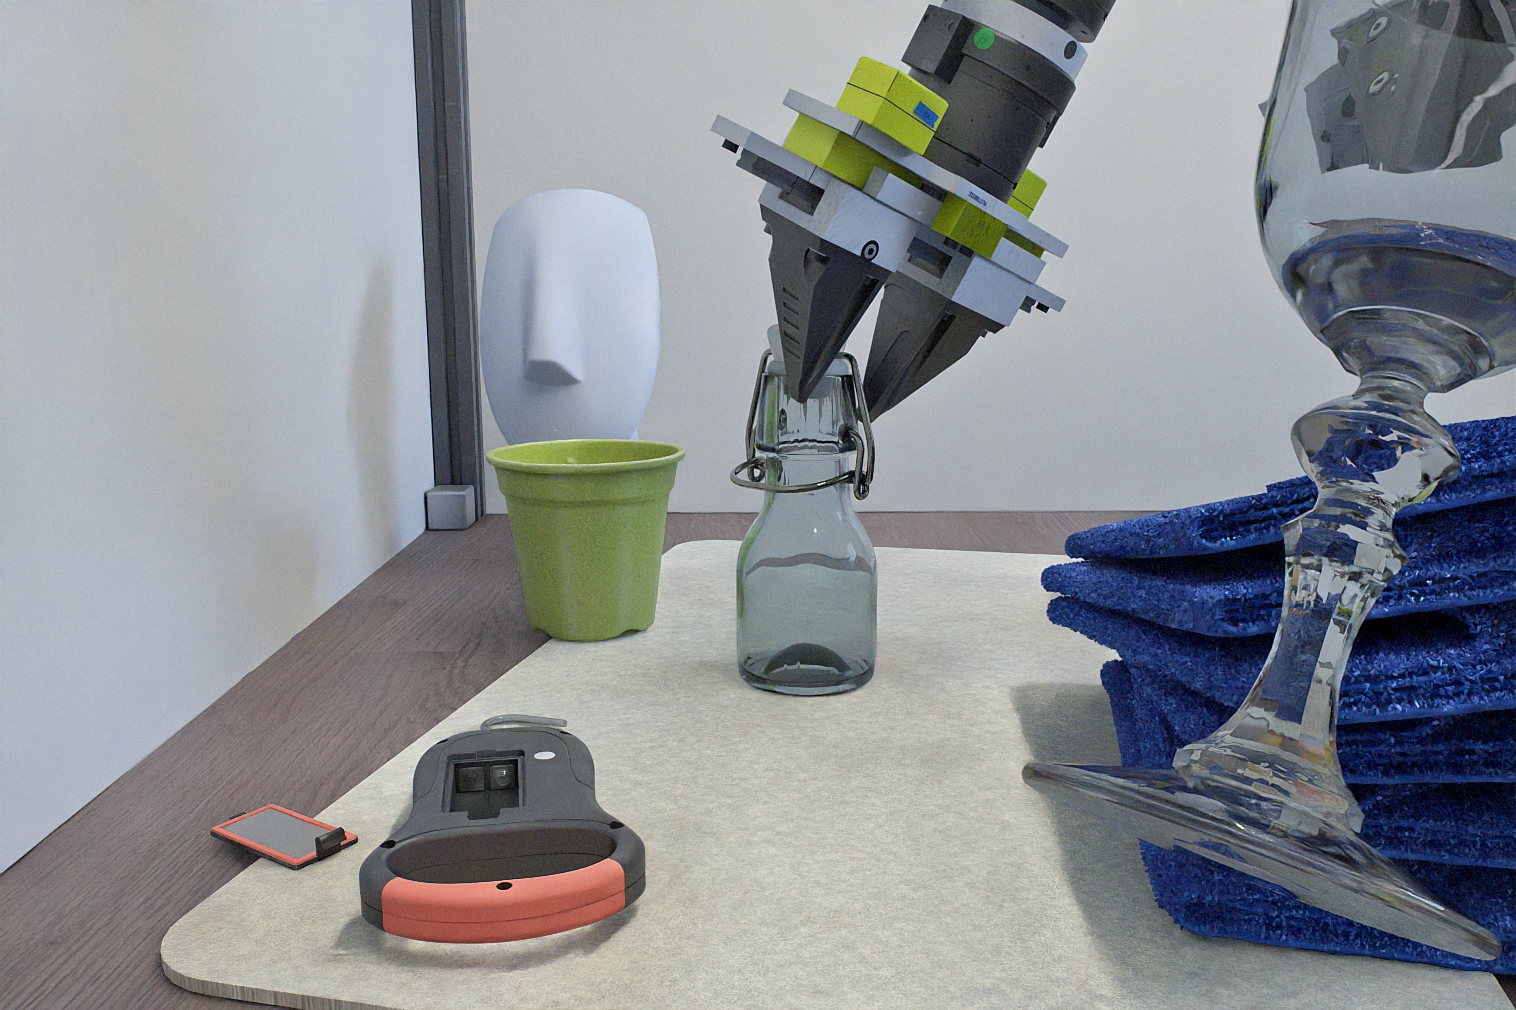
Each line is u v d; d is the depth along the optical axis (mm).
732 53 857
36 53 386
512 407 708
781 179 435
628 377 704
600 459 638
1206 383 902
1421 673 286
